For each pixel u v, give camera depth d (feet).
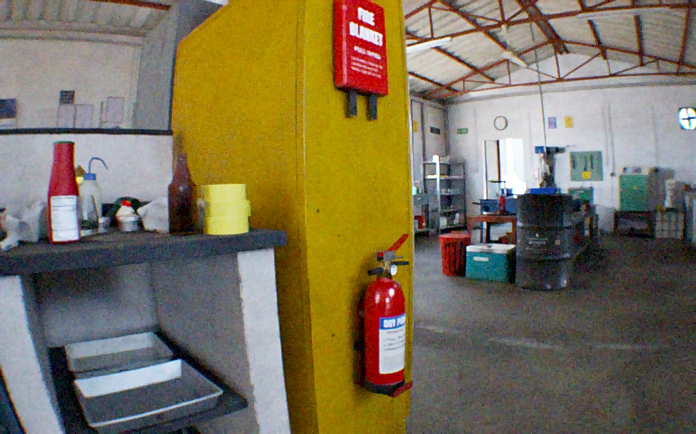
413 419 4.657
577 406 4.220
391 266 3.192
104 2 10.618
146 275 4.231
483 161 28.436
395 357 3.141
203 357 3.357
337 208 3.228
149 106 5.684
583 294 9.584
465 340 7.450
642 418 3.363
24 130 2.995
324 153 3.118
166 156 4.444
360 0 3.225
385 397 3.739
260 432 2.779
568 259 10.574
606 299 8.775
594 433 3.459
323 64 3.095
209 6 5.317
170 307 3.871
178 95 4.743
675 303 7.192
